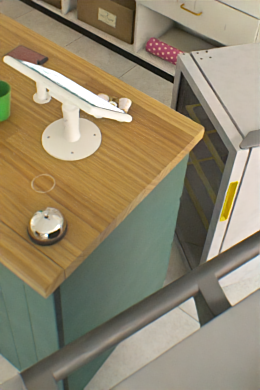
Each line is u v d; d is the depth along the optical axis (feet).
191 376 2.469
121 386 2.394
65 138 4.132
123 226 4.042
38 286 3.245
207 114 5.160
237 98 5.226
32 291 3.691
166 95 9.404
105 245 3.893
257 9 7.515
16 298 4.018
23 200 3.684
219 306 2.826
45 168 3.933
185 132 4.448
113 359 5.781
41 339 4.213
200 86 5.294
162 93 9.432
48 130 4.204
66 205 3.701
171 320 6.212
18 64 3.654
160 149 4.249
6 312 4.413
